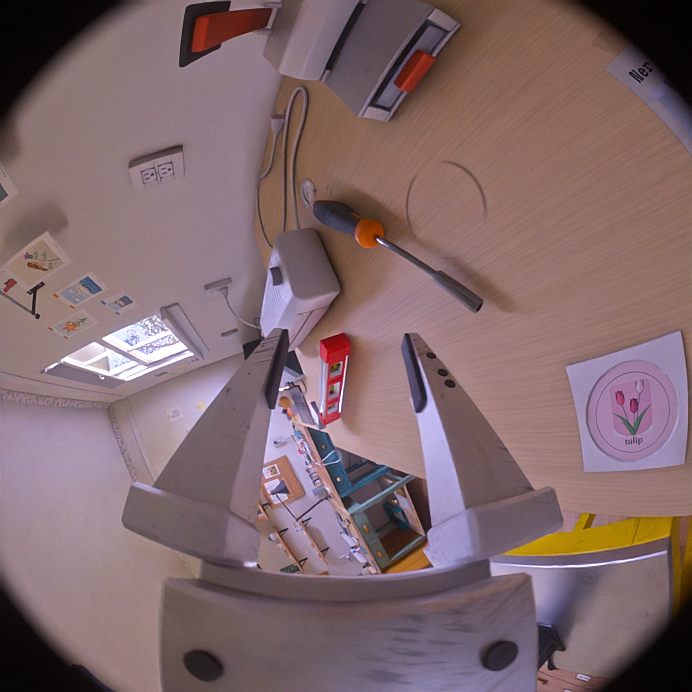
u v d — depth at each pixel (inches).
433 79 3.94
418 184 6.60
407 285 8.93
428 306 8.39
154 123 8.40
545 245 4.20
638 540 2.14
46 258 8.57
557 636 3.15
